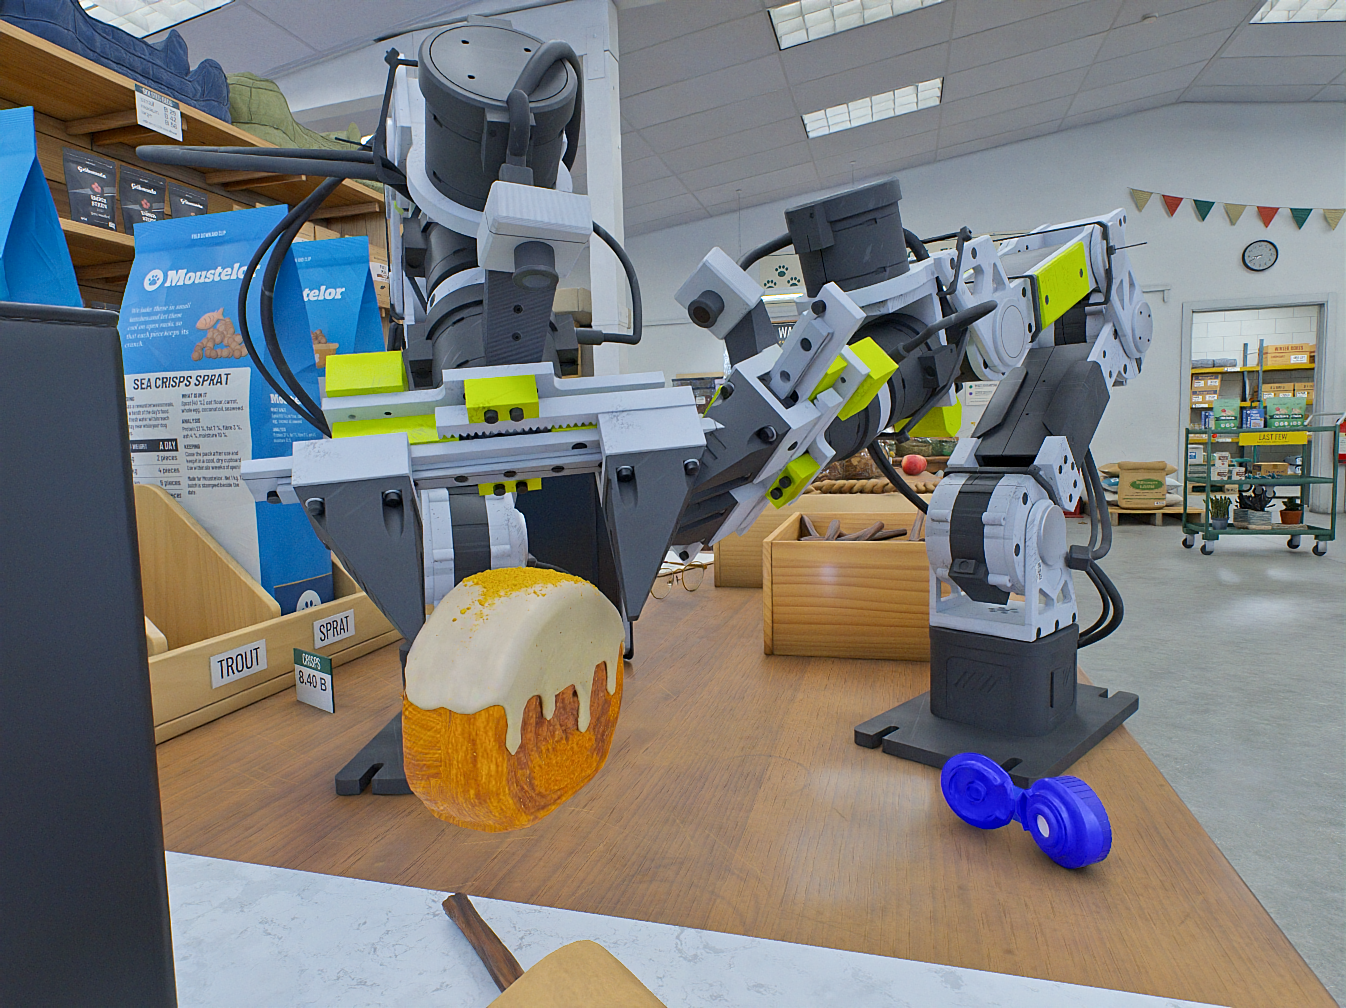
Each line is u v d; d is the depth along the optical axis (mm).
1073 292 563
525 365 330
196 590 756
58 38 2195
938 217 8805
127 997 212
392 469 309
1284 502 5806
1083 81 7197
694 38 5455
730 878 402
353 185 3363
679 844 437
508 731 272
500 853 432
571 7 4570
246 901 388
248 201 3344
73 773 201
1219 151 8033
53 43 2191
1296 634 3516
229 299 772
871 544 772
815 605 792
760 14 5284
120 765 209
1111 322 629
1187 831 435
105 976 208
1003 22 5900
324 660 669
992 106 7458
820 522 1071
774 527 1148
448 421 323
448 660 277
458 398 331
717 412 353
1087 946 341
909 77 6577
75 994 203
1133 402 8444
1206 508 5635
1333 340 7900
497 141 306
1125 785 493
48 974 199
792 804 480
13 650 191
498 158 312
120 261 2597
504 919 367
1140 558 5632
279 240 503
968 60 6431
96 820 205
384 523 304
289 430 779
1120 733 576
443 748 274
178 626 766
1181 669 3061
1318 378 8032
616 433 330
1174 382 8324
